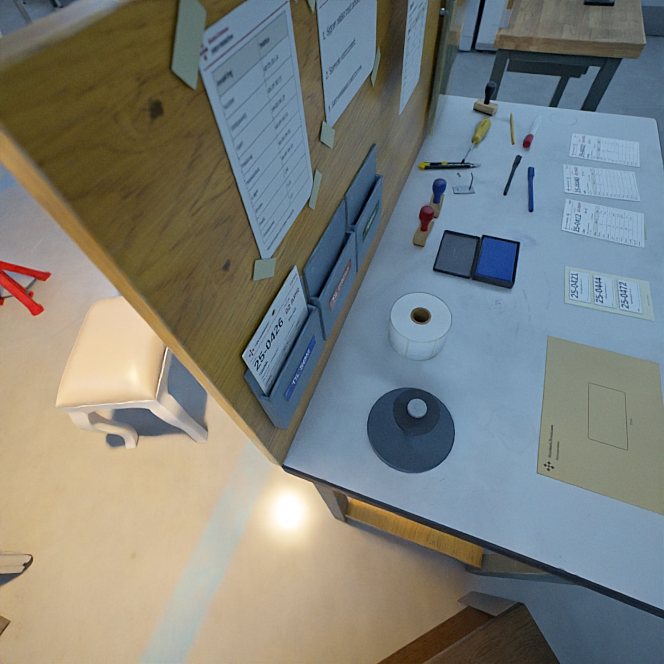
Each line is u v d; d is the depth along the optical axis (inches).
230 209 9.03
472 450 19.36
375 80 16.78
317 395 21.46
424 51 24.85
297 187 12.09
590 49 46.51
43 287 75.60
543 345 22.60
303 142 11.61
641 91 107.70
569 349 22.30
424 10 17.91
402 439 19.53
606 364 21.65
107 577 47.35
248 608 44.92
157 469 54.50
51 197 5.23
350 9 12.23
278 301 12.79
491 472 18.72
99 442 57.14
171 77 6.38
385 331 23.65
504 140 34.88
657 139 33.82
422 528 41.86
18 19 163.92
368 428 19.94
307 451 19.72
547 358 22.03
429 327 20.99
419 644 37.50
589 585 16.27
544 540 17.00
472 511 17.79
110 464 55.20
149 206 6.67
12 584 47.49
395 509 18.04
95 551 49.02
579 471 18.50
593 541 16.90
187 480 53.47
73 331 69.10
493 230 28.27
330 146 13.72
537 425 19.93
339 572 46.53
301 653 42.43
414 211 29.84
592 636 42.22
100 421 48.65
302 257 14.27
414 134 29.60
